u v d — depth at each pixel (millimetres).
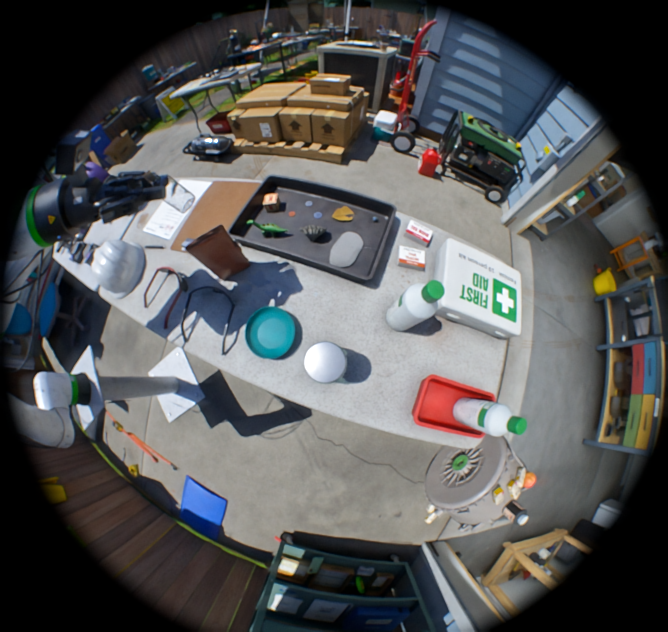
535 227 1368
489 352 487
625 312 910
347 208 542
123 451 1014
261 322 484
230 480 1047
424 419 444
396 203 1432
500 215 1473
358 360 479
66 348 1142
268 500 1031
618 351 1029
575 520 831
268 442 1110
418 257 507
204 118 1813
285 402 1159
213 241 363
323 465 1091
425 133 1620
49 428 194
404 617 419
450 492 739
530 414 1144
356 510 1031
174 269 516
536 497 986
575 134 425
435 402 458
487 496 577
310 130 1279
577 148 449
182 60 1482
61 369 1091
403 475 1081
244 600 513
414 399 464
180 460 1050
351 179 1472
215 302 498
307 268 518
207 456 1071
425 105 1274
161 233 543
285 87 1144
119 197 163
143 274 514
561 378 1195
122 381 682
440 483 845
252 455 1090
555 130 595
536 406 1155
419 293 328
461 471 800
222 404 1143
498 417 300
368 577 796
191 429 1101
